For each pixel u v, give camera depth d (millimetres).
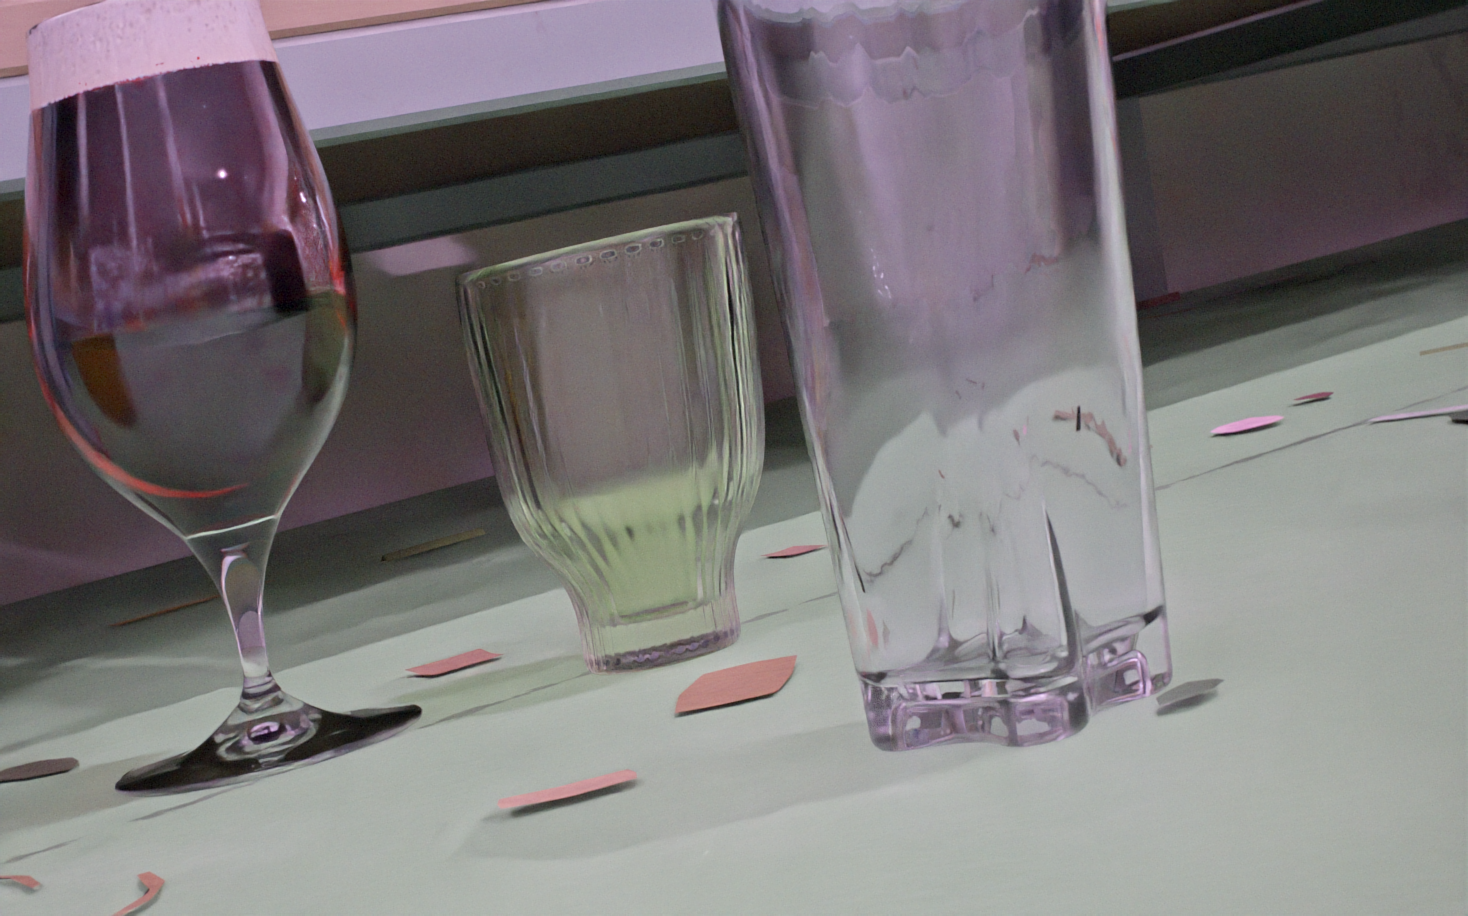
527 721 620
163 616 1194
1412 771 377
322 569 1260
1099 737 451
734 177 1817
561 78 852
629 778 503
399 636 876
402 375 1728
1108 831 383
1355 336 1240
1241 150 2203
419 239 1665
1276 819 368
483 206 1691
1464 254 1750
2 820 655
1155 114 2146
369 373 1713
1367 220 2292
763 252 1906
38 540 1578
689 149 1788
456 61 830
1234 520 690
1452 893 313
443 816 520
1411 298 1423
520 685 686
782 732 527
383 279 1723
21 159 745
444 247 1751
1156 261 2036
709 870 417
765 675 599
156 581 1456
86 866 557
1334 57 2179
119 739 768
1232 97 2200
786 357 1913
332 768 616
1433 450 741
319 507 1688
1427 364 1011
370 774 594
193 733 742
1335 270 1938
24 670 1076
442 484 1741
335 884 476
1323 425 875
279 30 794
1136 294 2024
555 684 673
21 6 747
